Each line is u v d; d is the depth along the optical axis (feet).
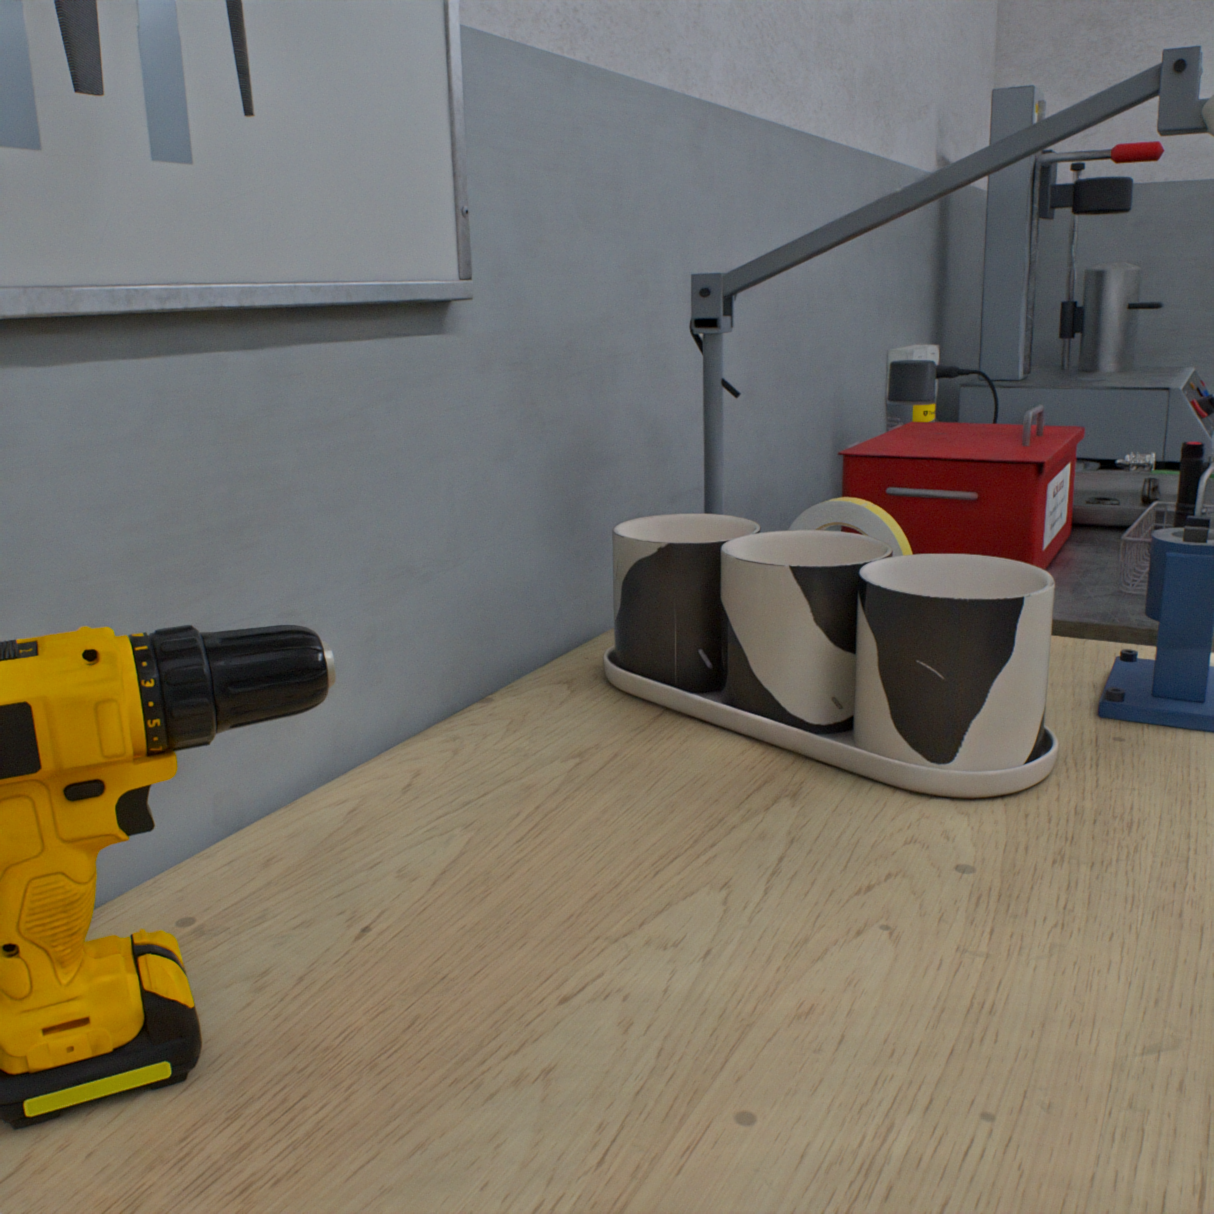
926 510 3.877
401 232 2.458
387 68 2.365
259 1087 1.498
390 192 2.414
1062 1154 1.335
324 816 2.294
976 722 2.248
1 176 1.663
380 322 2.514
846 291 5.327
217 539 2.171
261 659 1.484
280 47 2.105
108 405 1.930
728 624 2.644
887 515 3.285
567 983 1.710
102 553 1.950
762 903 1.917
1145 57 7.212
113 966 1.502
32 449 1.815
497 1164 1.352
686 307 3.851
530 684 3.040
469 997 1.683
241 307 2.081
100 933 1.882
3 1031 1.407
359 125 2.311
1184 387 6.156
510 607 3.089
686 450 3.964
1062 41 7.417
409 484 2.660
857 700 2.434
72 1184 1.334
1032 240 6.472
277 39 2.097
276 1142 1.397
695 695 2.728
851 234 2.982
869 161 5.442
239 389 2.181
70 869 1.428
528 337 3.032
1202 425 5.956
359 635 2.559
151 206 1.897
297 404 2.319
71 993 1.449
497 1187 1.316
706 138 3.856
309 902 1.964
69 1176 1.347
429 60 2.479
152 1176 1.345
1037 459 3.683
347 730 2.556
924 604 2.220
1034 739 2.316
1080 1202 1.262
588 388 3.335
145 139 1.872
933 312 6.807
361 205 2.341
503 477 2.997
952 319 7.254
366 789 2.416
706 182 3.890
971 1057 1.513
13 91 1.662
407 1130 1.413
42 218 1.727
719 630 2.836
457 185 2.597
